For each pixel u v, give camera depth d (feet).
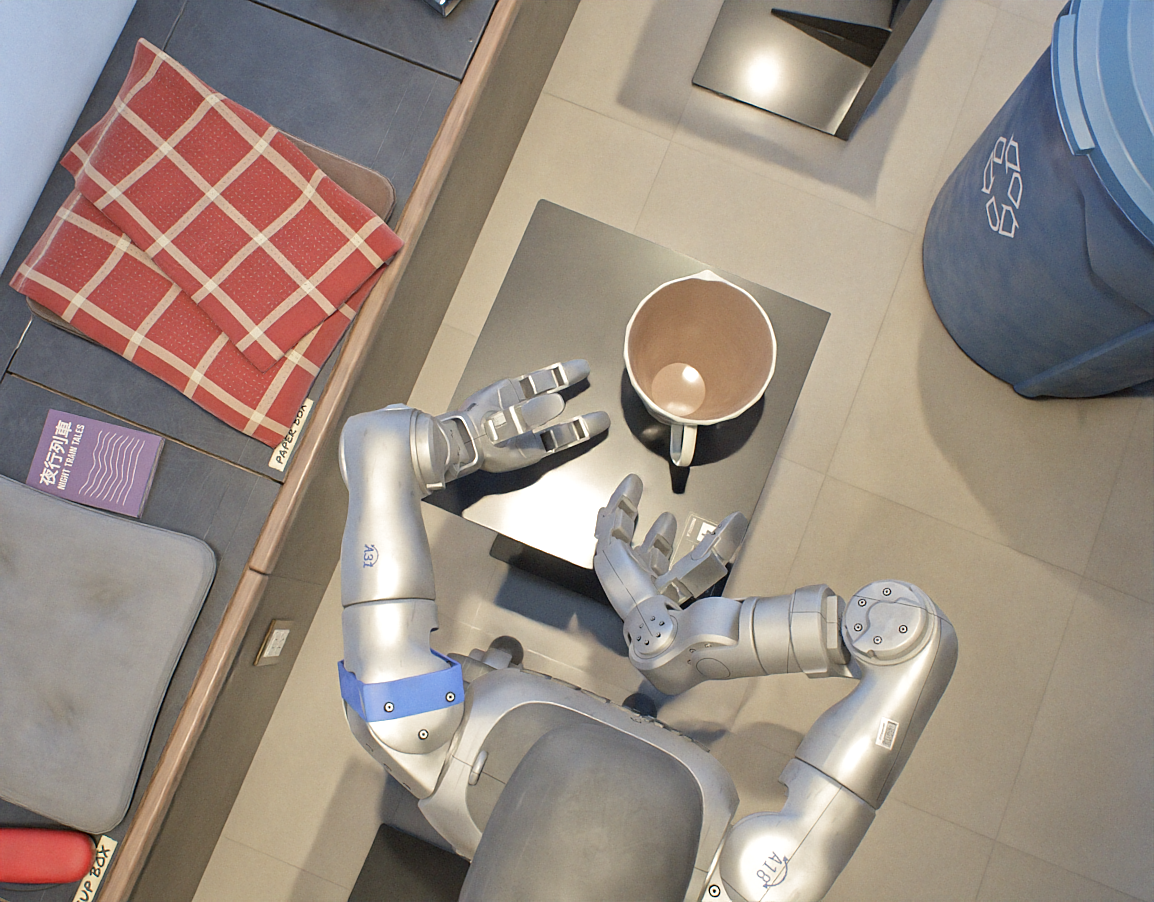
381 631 2.526
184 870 5.514
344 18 5.077
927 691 2.531
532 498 3.969
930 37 6.700
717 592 3.924
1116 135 4.137
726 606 2.864
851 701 2.559
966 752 6.088
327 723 6.091
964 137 6.608
